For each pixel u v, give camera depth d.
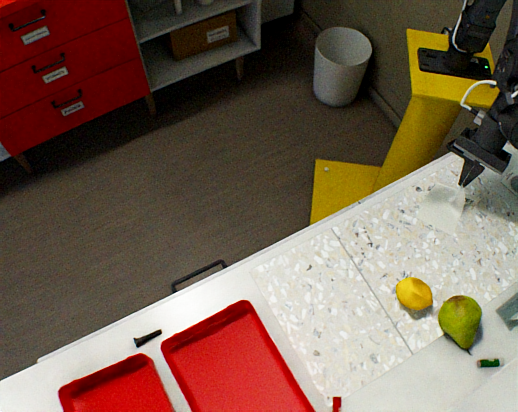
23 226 1.836
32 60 1.401
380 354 0.741
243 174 1.951
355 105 2.127
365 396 0.710
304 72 2.223
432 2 1.485
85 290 1.710
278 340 0.756
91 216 1.859
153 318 0.772
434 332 0.756
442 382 0.716
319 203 1.873
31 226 1.836
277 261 0.820
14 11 1.216
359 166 1.955
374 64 2.011
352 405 0.703
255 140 2.032
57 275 1.737
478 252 0.825
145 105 2.130
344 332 0.760
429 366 0.730
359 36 1.961
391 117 2.065
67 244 1.800
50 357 0.764
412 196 0.881
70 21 1.361
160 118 2.092
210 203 1.887
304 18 2.377
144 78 1.750
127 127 2.070
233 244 1.803
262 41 2.327
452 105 1.064
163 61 1.917
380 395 0.710
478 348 0.741
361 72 1.927
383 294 0.790
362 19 1.925
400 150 1.310
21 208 1.876
